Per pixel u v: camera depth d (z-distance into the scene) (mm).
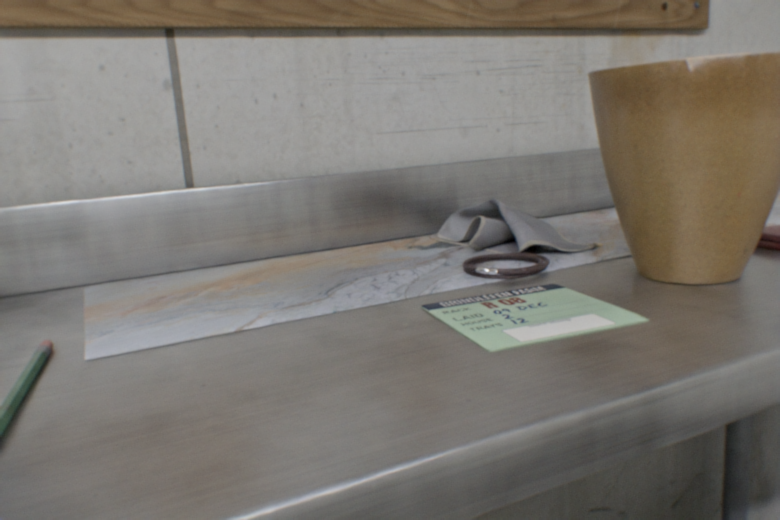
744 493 1009
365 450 261
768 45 963
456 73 743
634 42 851
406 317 434
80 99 582
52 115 575
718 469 1082
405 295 484
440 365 346
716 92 404
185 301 509
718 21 911
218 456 263
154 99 609
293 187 663
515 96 784
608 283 486
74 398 333
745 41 941
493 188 770
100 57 583
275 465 253
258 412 302
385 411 295
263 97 653
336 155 697
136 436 286
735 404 329
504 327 396
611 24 813
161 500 234
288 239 670
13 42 553
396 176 712
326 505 234
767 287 449
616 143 459
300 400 313
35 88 565
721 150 416
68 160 586
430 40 722
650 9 836
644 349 349
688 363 327
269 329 428
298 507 230
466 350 365
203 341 412
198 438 280
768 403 341
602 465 294
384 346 381
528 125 799
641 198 457
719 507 1101
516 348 363
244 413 302
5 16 537
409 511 251
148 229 609
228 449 269
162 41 603
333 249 692
